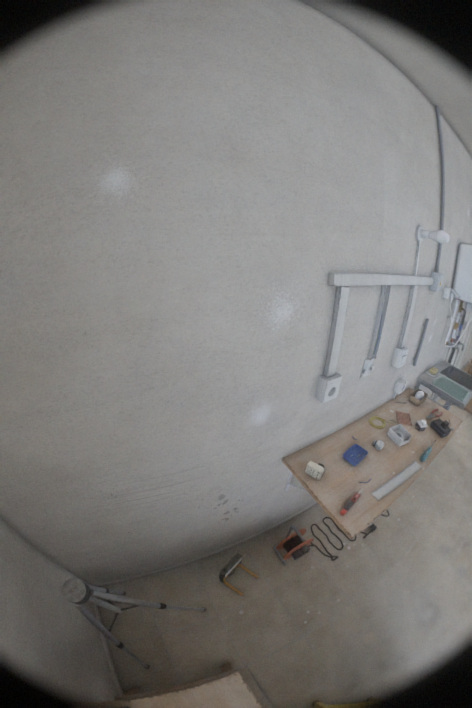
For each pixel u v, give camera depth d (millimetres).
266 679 503
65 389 493
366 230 668
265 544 1259
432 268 961
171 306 526
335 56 342
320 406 930
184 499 830
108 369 522
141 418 610
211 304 564
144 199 408
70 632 474
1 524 511
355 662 492
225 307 582
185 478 779
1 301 361
